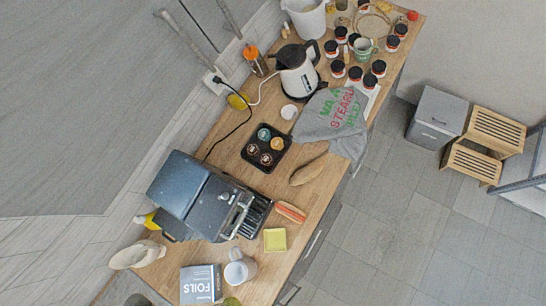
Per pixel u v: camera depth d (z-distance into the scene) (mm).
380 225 1757
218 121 1085
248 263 812
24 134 285
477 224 1725
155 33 375
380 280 1625
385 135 1993
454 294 1567
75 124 324
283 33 1194
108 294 841
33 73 269
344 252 1700
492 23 1092
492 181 1607
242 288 845
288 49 933
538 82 1227
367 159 1931
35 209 327
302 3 1160
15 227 557
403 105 2079
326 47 1127
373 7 1281
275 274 861
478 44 1240
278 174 994
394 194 1831
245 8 537
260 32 1092
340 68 1084
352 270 1655
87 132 342
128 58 353
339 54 1184
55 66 281
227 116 1092
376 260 1673
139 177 809
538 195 1678
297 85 1000
